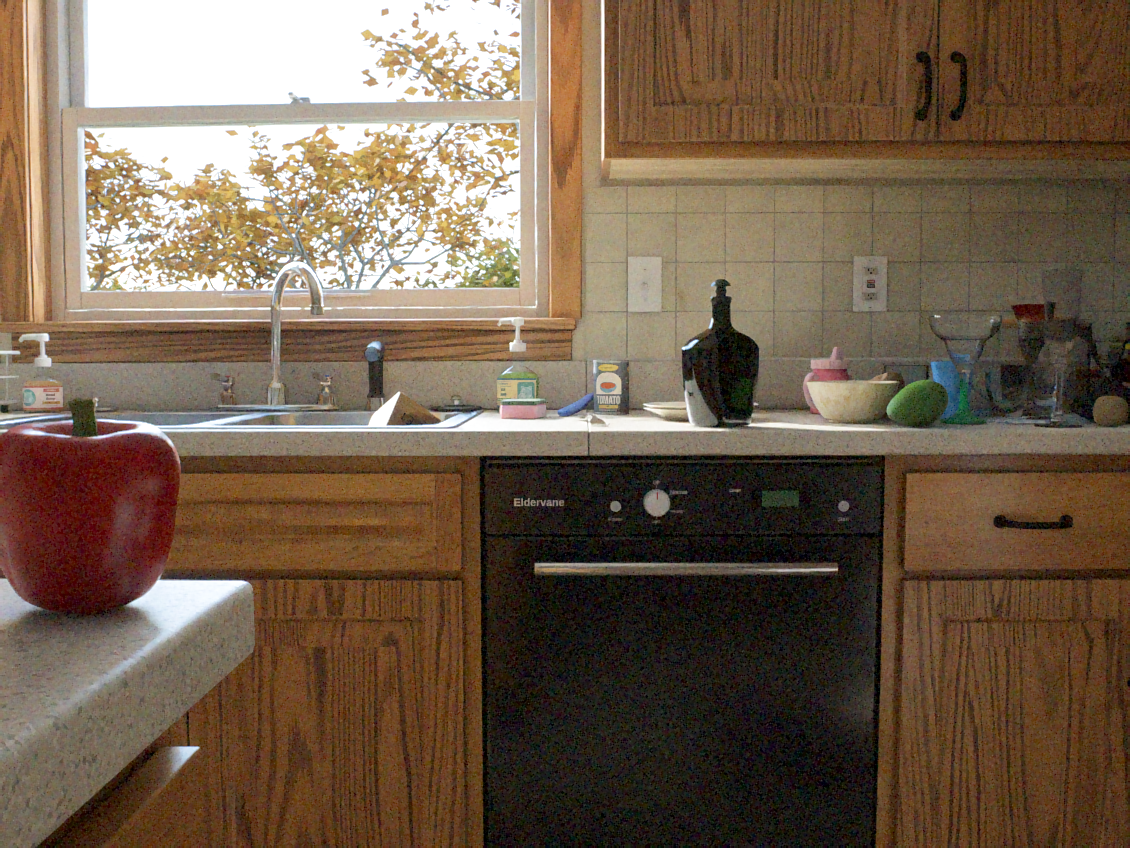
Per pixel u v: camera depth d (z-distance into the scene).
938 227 2.176
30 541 0.436
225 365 2.217
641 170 2.083
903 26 1.844
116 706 0.371
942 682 1.625
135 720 0.387
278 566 1.631
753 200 2.181
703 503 1.614
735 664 1.633
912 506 1.602
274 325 2.131
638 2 1.850
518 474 1.617
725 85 1.859
